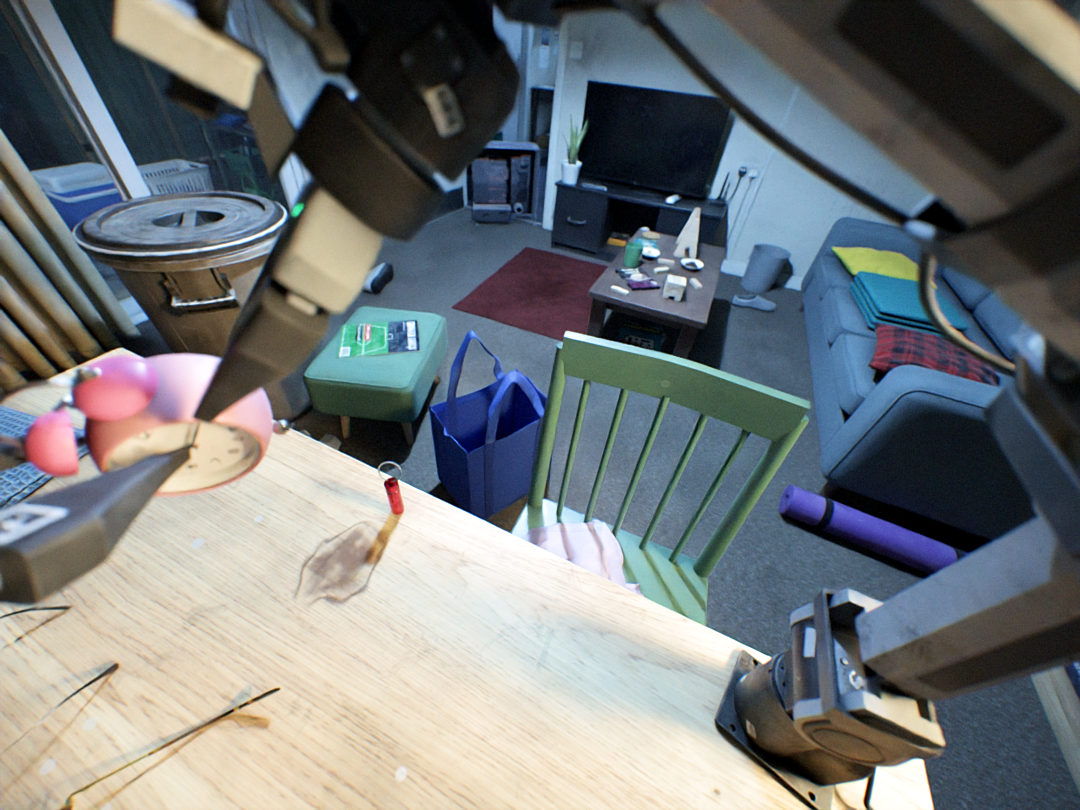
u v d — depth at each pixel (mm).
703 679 410
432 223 3380
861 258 2044
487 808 331
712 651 430
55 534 140
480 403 1331
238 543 478
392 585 456
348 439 1580
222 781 331
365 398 1357
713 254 2151
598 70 2700
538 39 4502
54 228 1576
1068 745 998
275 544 481
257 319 146
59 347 1677
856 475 1338
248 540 482
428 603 444
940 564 1276
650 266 1969
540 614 445
